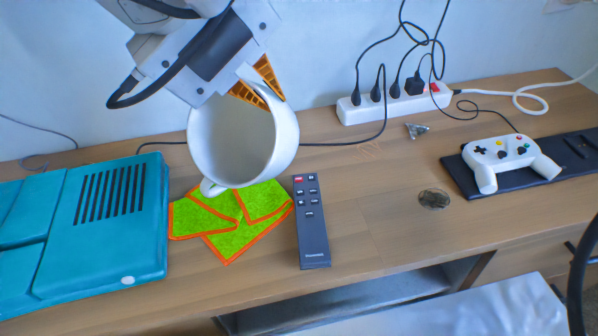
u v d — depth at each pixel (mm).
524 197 565
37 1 519
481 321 453
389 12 653
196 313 462
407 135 680
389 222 543
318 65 702
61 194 540
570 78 790
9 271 451
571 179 586
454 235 523
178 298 475
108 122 692
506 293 476
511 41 762
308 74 712
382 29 676
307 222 527
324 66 707
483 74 816
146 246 467
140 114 696
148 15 225
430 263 511
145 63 256
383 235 528
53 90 618
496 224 533
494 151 580
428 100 706
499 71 820
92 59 594
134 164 576
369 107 691
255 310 699
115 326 452
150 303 472
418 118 714
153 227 489
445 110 728
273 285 482
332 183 604
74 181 556
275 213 557
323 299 707
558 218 534
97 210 513
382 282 726
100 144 704
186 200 581
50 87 613
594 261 561
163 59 262
